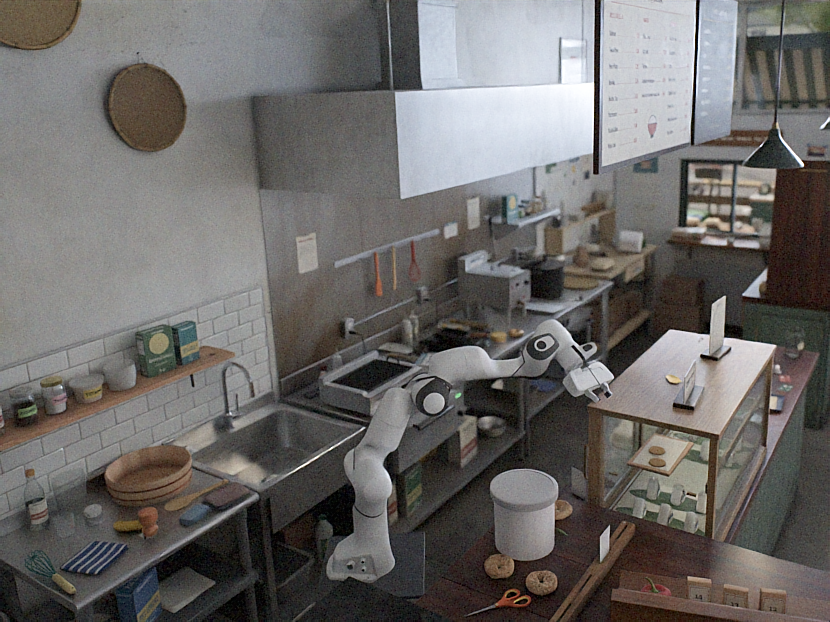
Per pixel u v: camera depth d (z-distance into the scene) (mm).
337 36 3968
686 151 7075
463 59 5007
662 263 7448
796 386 3761
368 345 4432
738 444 3042
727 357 2886
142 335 3018
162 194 3174
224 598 2923
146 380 3041
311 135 3372
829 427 5273
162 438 3296
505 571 2168
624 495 2759
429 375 2393
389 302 4585
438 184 3403
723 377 2697
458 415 4118
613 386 2651
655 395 2565
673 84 3030
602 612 2019
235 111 3453
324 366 4014
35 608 2890
